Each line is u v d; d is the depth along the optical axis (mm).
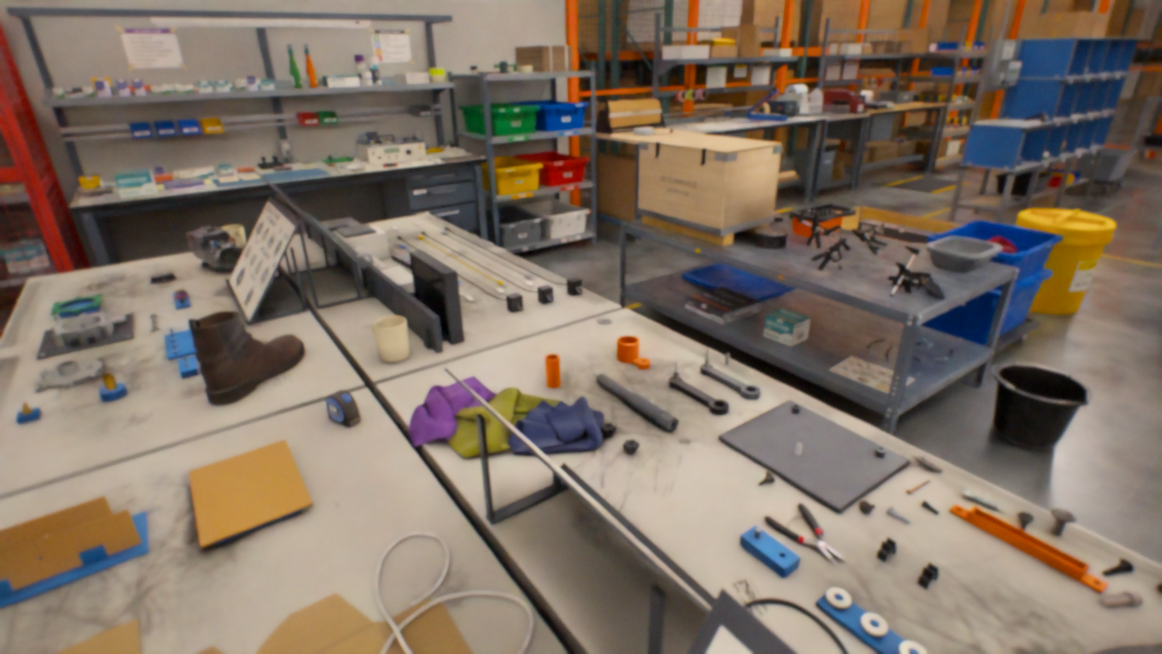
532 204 5470
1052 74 5305
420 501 1005
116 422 1248
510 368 1432
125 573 874
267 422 1237
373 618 795
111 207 3136
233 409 1287
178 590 844
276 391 1354
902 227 4655
